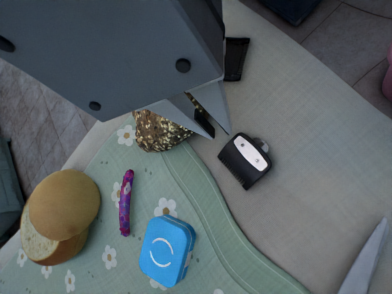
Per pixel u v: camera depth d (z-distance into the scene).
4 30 0.077
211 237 0.245
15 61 0.088
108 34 0.076
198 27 0.077
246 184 0.229
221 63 0.092
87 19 0.070
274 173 0.223
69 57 0.085
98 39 0.078
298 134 0.216
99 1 0.065
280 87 0.229
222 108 0.145
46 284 0.377
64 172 0.328
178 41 0.078
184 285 0.254
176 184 0.272
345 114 0.199
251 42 0.248
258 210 0.227
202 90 0.129
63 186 0.307
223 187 0.247
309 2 0.884
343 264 0.187
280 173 0.221
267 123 0.231
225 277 0.233
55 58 0.086
